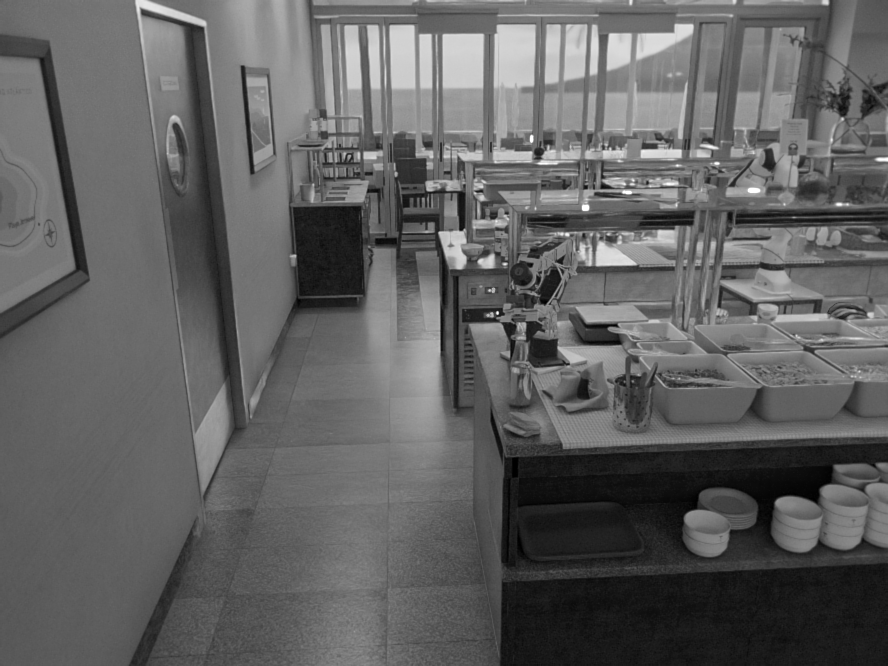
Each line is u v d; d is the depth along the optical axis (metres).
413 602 2.721
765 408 2.047
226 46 3.906
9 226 1.654
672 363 2.249
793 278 4.148
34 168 1.776
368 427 4.111
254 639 2.545
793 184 3.630
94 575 2.070
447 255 4.265
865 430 2.018
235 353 3.974
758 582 2.207
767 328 2.515
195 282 3.386
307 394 4.555
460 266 4.006
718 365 2.251
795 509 2.236
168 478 2.742
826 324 2.563
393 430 4.073
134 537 2.383
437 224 8.037
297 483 3.539
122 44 2.403
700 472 2.412
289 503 3.371
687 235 4.767
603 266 4.007
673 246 4.443
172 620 2.639
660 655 2.270
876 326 2.571
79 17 2.078
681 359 2.247
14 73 1.695
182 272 3.188
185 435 2.972
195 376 3.342
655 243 4.531
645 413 2.054
